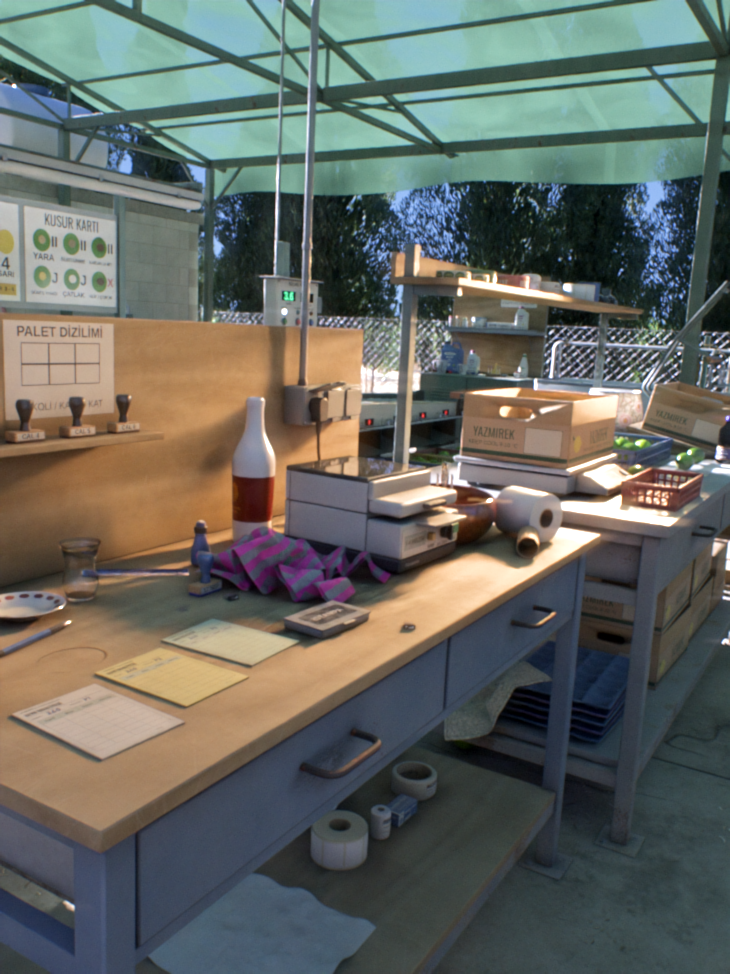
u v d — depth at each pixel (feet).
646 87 21.525
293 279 13.534
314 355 6.397
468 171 27.234
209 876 2.908
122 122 24.640
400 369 7.382
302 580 4.383
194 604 4.244
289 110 26.218
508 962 5.565
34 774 2.611
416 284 7.182
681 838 7.054
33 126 27.454
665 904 6.215
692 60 16.829
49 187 26.230
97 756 2.722
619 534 6.599
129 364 4.874
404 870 5.409
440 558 5.331
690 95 21.513
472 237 37.621
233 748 2.828
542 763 7.191
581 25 19.164
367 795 6.257
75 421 4.410
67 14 22.184
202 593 4.360
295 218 38.223
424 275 7.666
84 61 24.686
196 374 5.350
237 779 2.969
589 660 8.146
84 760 2.707
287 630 3.945
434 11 19.390
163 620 3.998
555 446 7.091
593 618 8.620
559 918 6.010
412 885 5.266
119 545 4.998
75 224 13.326
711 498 7.723
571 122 24.065
